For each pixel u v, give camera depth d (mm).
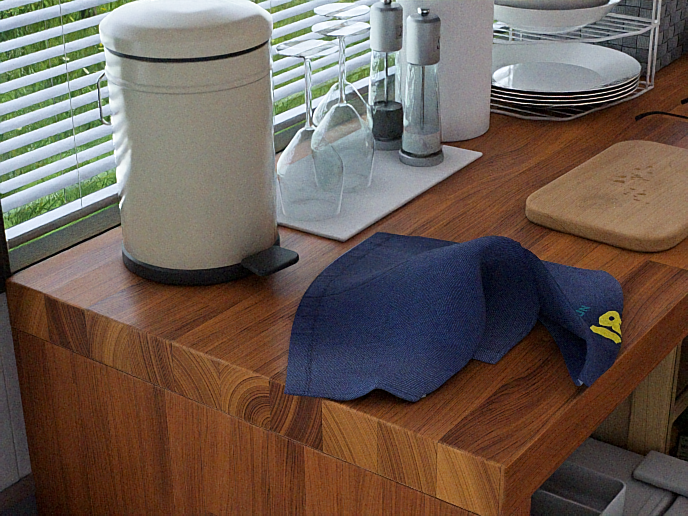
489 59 1623
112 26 1180
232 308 1207
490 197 1458
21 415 1343
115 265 1299
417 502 1031
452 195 1465
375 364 1093
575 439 1067
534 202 1387
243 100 1194
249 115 1206
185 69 1157
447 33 1570
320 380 1075
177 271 1245
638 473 1475
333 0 1661
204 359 1127
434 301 1110
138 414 1218
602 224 1329
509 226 1380
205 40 1147
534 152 1594
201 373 1137
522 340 1141
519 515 1007
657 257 1301
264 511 1155
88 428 1278
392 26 1532
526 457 986
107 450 1272
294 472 1110
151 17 1176
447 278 1110
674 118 1711
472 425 1012
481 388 1065
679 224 1327
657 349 1192
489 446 984
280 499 1135
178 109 1173
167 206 1217
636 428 1535
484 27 1590
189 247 1234
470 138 1640
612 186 1428
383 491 1050
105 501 1308
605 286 1203
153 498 1254
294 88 1645
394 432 1016
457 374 1087
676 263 1287
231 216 1231
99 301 1224
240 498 1170
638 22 1863
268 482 1137
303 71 1647
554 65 1848
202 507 1210
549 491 1429
